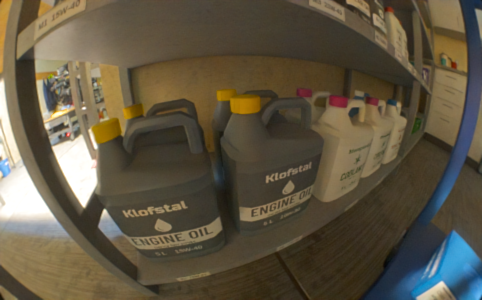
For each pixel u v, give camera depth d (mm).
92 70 490
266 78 652
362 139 315
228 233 328
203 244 251
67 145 1269
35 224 253
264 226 304
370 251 309
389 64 296
